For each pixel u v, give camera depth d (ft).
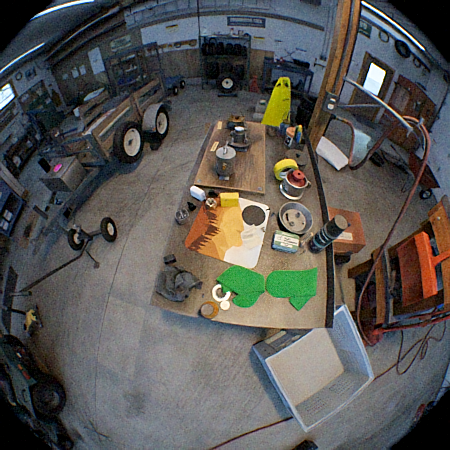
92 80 10.800
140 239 5.238
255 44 8.285
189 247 2.094
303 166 2.469
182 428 2.389
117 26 5.653
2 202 3.970
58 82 9.314
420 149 7.405
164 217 5.607
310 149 2.876
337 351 3.153
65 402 1.908
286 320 1.671
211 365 3.522
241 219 2.267
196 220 2.269
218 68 10.520
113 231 5.136
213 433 2.325
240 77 10.238
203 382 3.268
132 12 4.753
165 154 7.169
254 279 1.846
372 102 9.024
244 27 6.972
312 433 1.906
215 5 4.938
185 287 1.741
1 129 4.586
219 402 2.946
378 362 2.826
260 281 1.809
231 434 2.296
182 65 10.688
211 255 2.044
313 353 3.273
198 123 8.409
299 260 2.000
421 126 0.869
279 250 2.071
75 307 4.036
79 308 4.040
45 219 4.098
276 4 4.331
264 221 2.248
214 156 2.793
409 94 4.658
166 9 5.249
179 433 2.262
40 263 4.667
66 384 2.449
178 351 3.696
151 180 6.428
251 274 1.874
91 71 9.708
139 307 4.238
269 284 1.864
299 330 3.011
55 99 10.633
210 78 10.702
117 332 3.827
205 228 2.213
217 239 2.139
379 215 5.560
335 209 4.044
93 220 5.621
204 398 3.011
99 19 3.758
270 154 2.916
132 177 6.572
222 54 8.824
